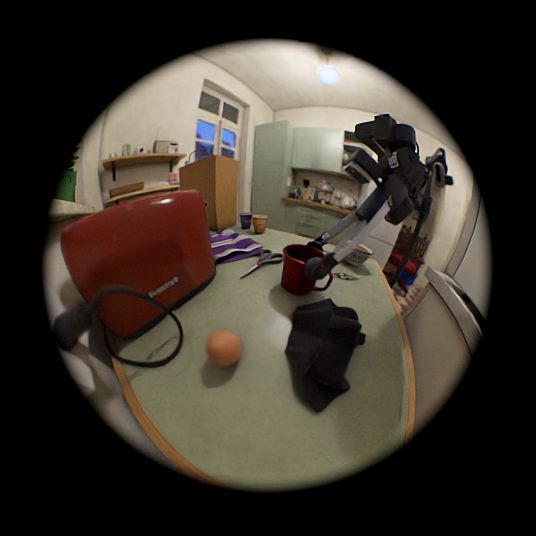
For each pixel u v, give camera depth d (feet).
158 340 0.418
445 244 2.678
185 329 0.514
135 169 1.604
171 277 0.534
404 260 1.556
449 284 0.257
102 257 0.208
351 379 0.338
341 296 0.808
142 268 0.382
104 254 0.215
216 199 1.571
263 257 1.144
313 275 0.582
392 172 0.388
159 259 0.452
